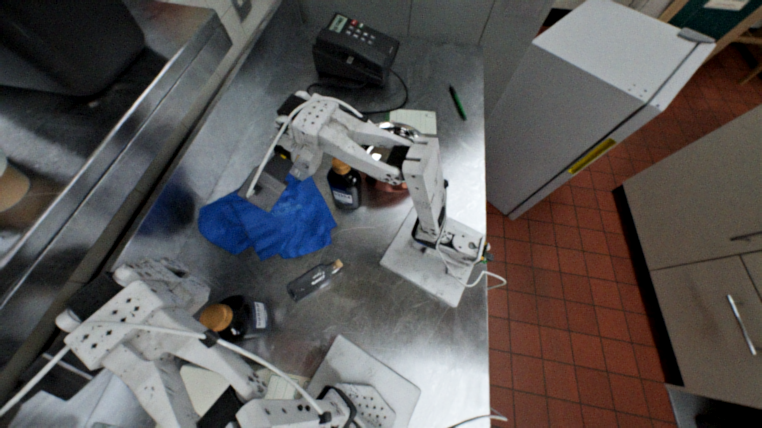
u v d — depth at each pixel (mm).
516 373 1166
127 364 173
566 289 1336
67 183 227
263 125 614
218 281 452
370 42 694
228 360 185
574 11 943
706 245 1075
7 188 207
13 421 288
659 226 1269
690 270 1115
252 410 163
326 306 437
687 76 792
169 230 444
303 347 409
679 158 1232
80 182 234
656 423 1099
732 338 957
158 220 420
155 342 183
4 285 199
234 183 541
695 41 865
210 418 172
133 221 412
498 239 1451
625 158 1726
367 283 455
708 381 1003
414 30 842
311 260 471
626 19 925
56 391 214
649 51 844
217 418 171
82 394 352
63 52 232
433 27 825
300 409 199
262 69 637
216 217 461
